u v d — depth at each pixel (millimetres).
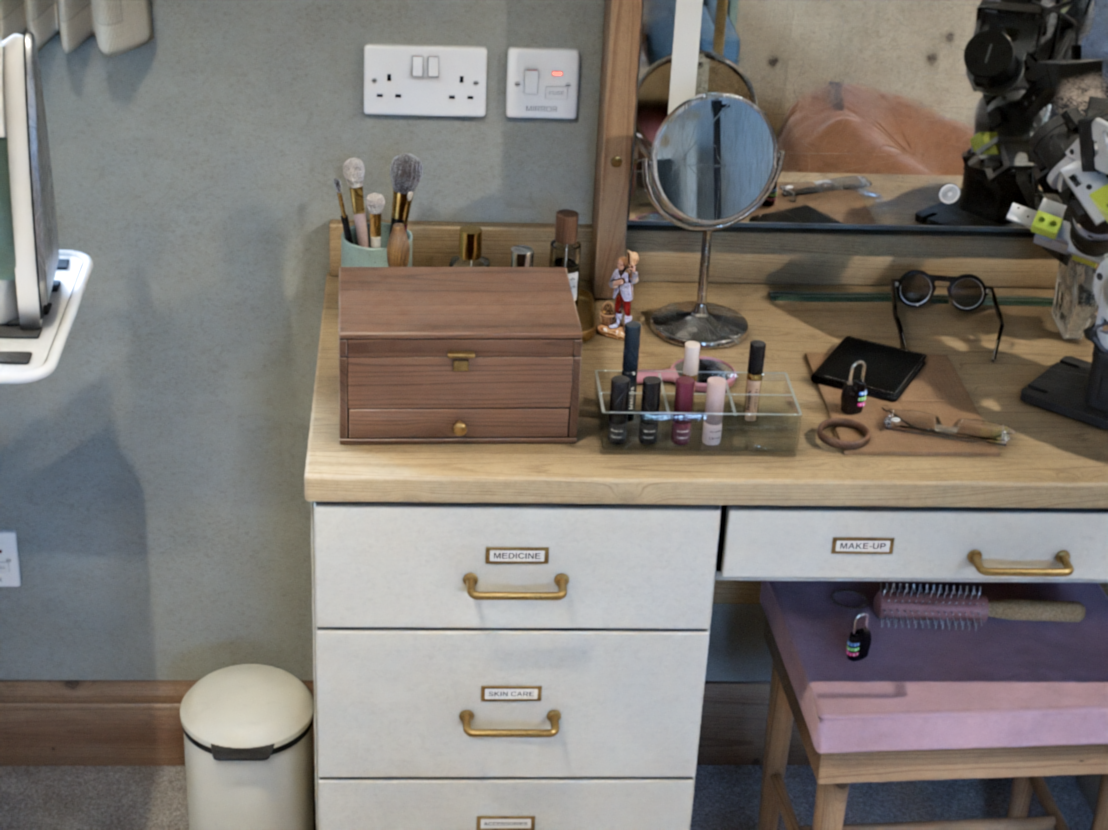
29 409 2493
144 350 2463
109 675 2693
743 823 2693
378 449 2024
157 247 2398
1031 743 2202
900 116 2302
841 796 2233
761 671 2754
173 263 2409
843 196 2346
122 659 2682
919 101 2294
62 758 2733
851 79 2277
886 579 2097
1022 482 2024
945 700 2186
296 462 2552
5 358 1896
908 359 2236
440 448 2032
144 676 2697
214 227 2390
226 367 2481
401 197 2273
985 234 2440
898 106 2296
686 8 2225
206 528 2591
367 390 2001
